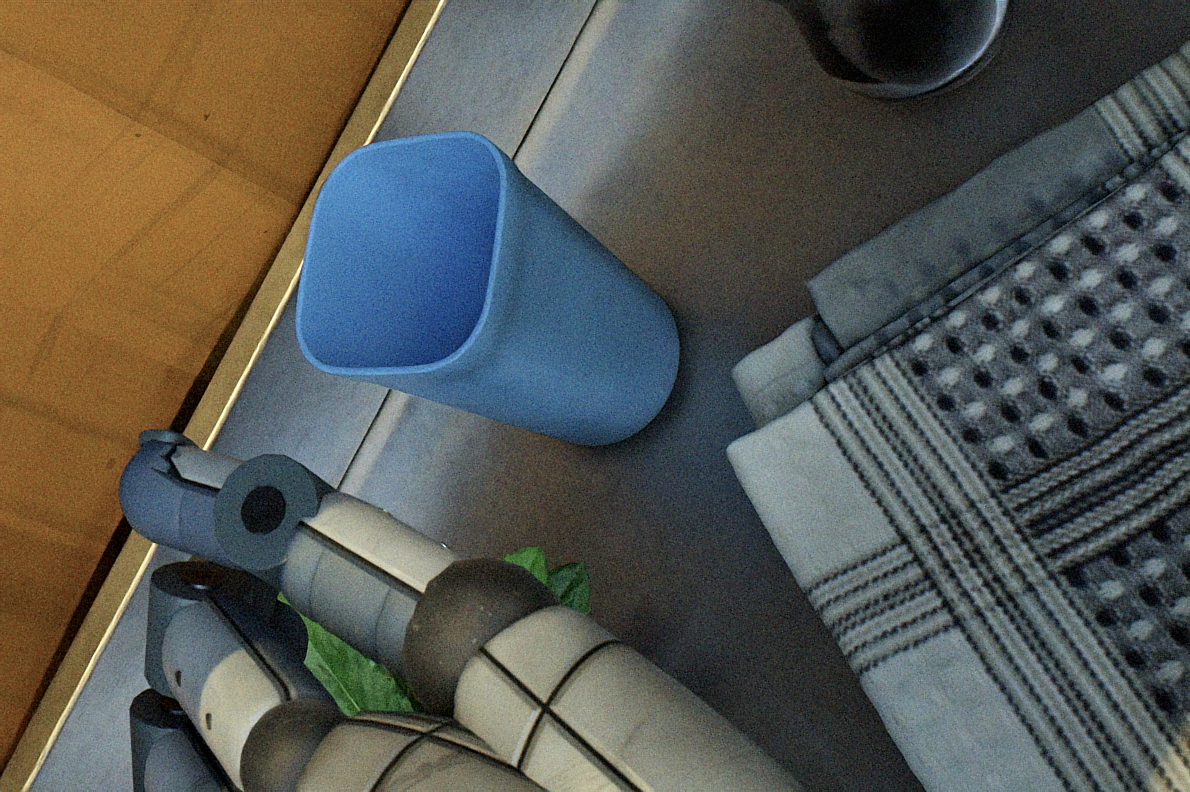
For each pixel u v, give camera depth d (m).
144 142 0.518
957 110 0.455
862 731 0.415
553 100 0.557
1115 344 0.387
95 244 0.544
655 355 0.473
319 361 0.453
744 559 0.452
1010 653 0.374
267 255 0.566
